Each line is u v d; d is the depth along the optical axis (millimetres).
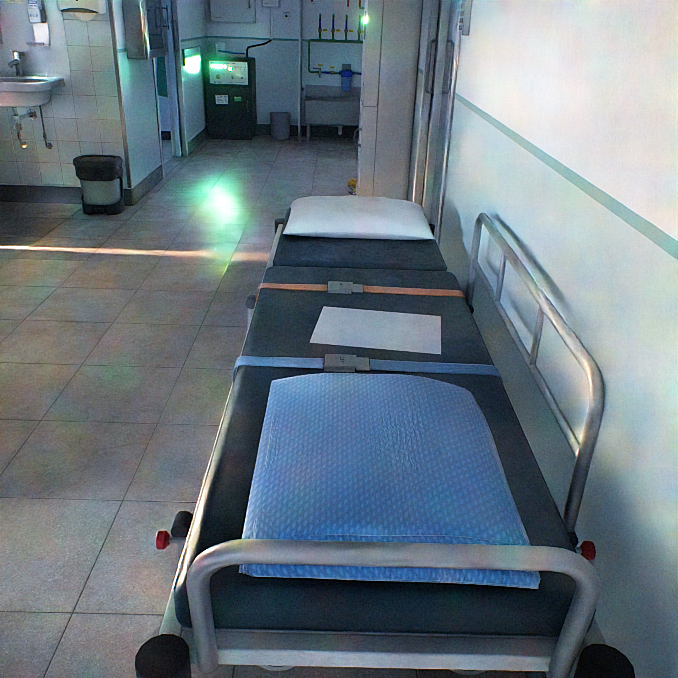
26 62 4251
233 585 854
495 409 1261
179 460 2058
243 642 864
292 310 1648
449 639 880
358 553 728
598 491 1082
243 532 887
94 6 4015
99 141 4477
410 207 2294
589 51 1178
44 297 3163
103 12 4083
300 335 1522
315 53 7179
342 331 1548
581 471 1025
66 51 4222
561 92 1319
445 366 1405
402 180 3973
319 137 7542
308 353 1443
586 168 1176
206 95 7172
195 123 6657
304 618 856
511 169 1677
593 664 846
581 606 775
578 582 754
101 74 4290
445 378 1363
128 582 1615
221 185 5311
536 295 1259
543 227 1407
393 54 3665
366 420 1093
